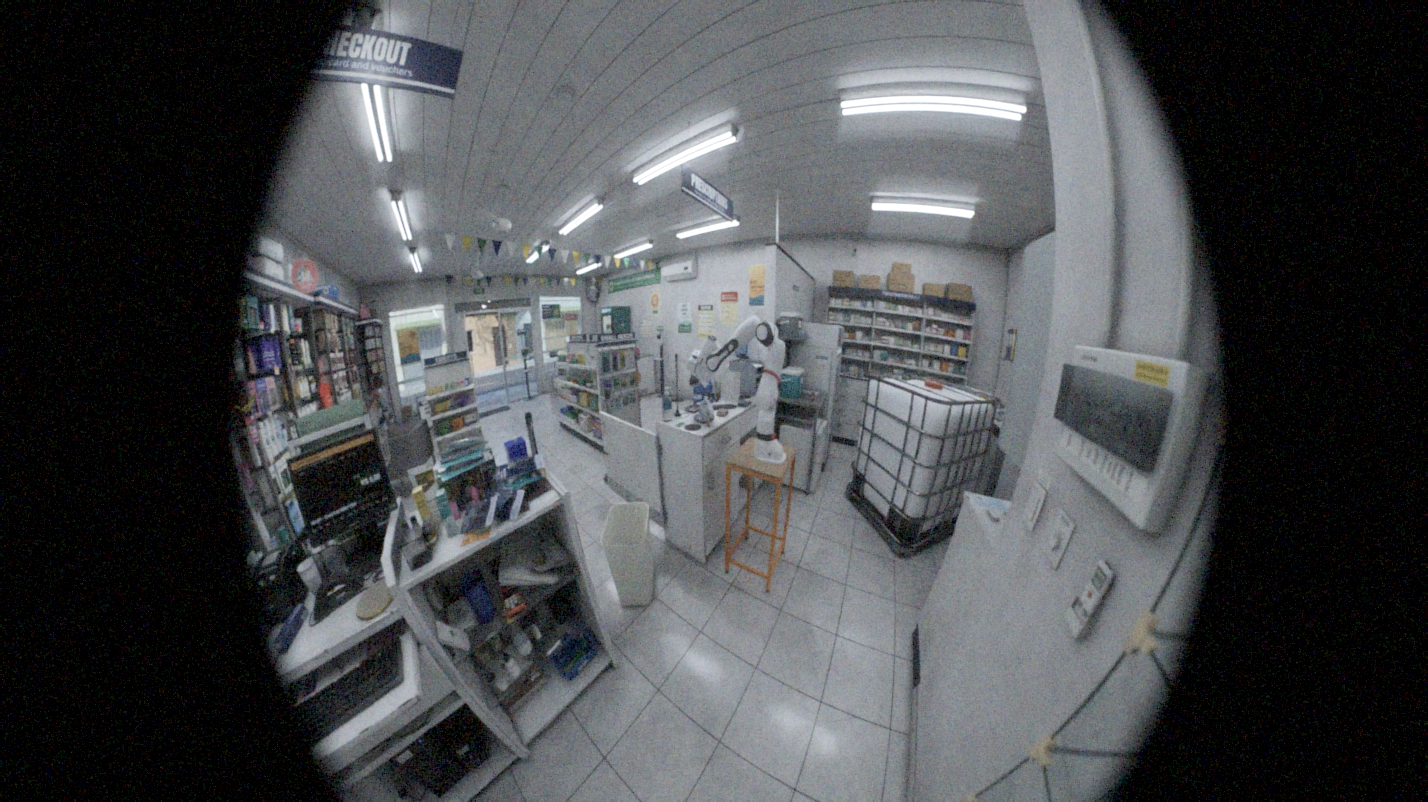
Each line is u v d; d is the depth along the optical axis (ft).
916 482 5.617
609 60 2.923
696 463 5.553
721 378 7.645
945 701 2.002
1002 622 1.561
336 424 0.995
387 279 7.686
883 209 8.337
